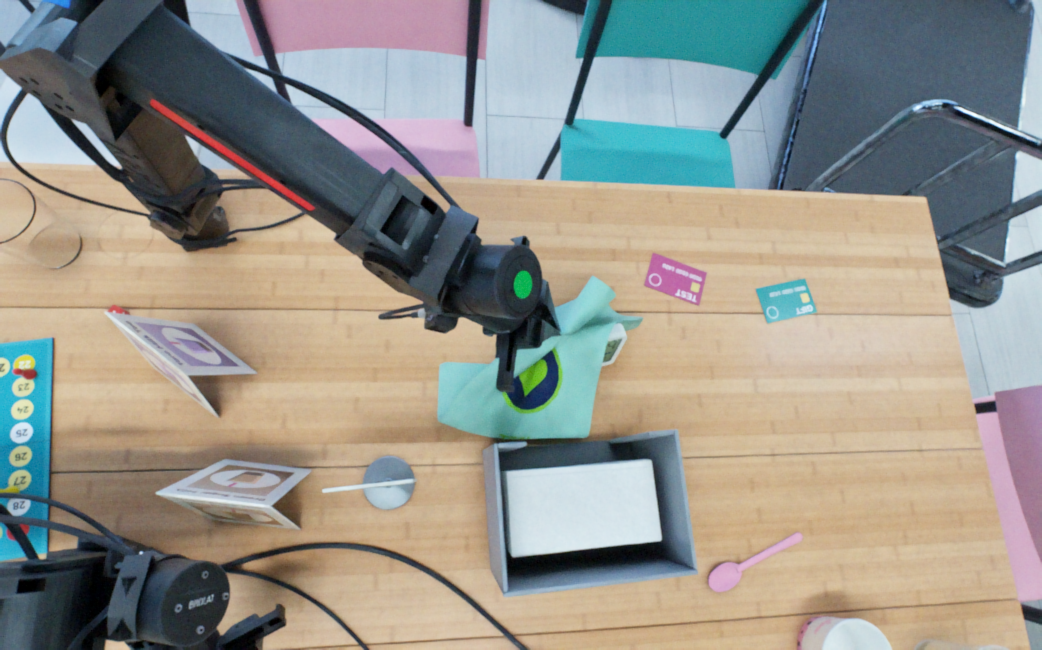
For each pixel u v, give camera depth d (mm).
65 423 649
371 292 736
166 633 415
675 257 807
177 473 651
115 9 319
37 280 685
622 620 675
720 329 788
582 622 668
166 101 346
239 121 368
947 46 1596
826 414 776
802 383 783
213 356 637
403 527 669
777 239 837
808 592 712
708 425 750
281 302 718
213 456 661
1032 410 876
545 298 590
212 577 454
